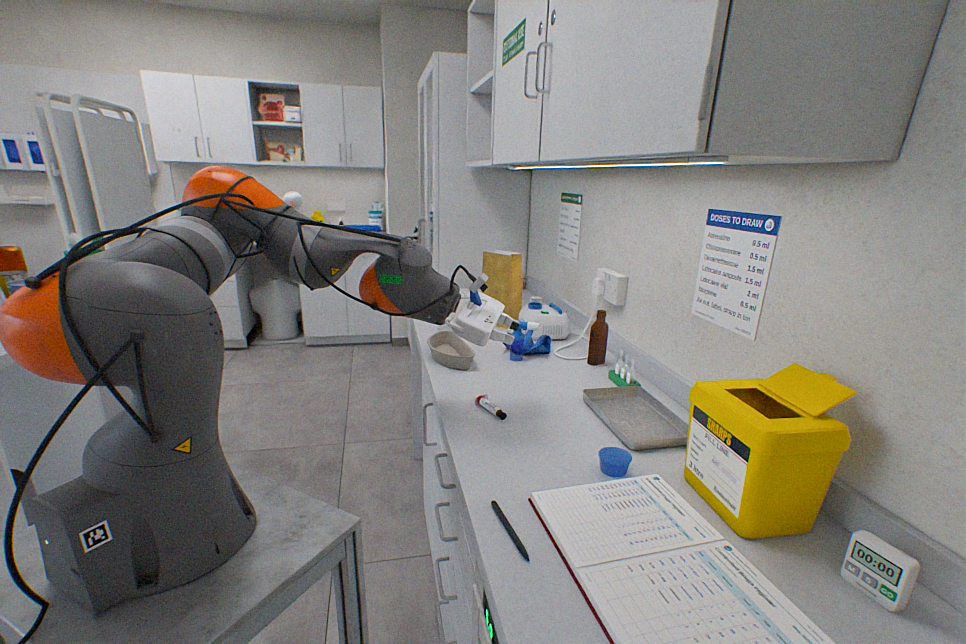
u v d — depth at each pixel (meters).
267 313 4.184
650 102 0.734
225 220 0.968
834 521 0.803
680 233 1.209
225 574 0.730
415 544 1.995
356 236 0.987
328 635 1.590
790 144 0.663
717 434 0.792
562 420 1.113
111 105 2.197
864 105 0.668
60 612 0.666
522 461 0.948
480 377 1.336
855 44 0.638
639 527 0.751
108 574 0.668
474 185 2.262
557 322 1.630
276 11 3.739
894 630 0.613
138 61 3.763
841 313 0.799
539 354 1.522
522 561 0.700
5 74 3.629
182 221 0.838
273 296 4.147
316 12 3.725
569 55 1.018
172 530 0.701
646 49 0.739
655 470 0.930
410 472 2.479
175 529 0.703
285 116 3.945
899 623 0.623
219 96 3.671
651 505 0.803
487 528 0.764
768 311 0.947
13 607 0.674
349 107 3.876
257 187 0.982
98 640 0.628
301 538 0.806
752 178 0.972
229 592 0.699
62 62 3.678
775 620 0.599
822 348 0.835
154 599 0.686
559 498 0.815
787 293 0.901
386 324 4.236
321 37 3.958
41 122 1.970
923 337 0.684
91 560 0.651
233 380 3.485
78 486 0.675
